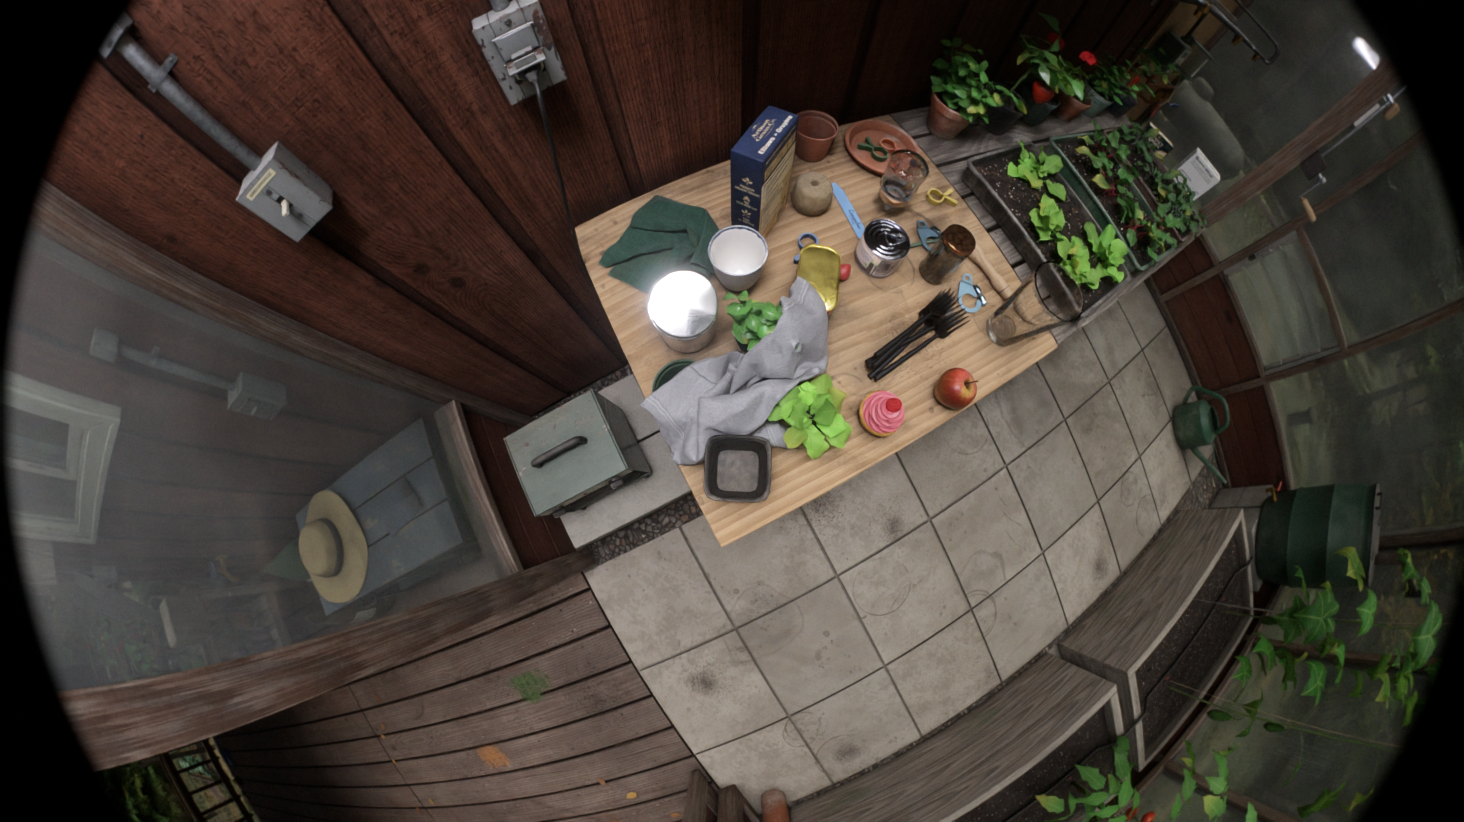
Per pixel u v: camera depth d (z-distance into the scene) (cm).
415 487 90.9
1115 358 147.6
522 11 26.2
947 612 130.5
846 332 62.8
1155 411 144.0
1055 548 134.1
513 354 99.6
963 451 140.1
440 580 129.9
